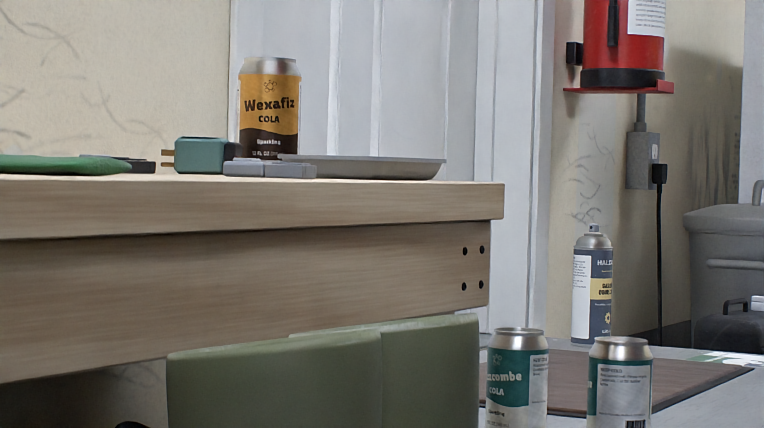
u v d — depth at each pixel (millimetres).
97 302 989
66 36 1539
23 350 929
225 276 1119
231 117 1792
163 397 1708
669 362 2305
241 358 863
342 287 1273
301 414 860
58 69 1531
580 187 2832
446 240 1446
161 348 1053
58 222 938
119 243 1007
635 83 2650
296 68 1564
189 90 1730
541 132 2622
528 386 1604
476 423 1017
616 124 2994
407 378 983
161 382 1704
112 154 1612
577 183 2817
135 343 1027
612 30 2632
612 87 2799
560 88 2726
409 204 1355
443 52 2550
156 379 1695
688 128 3414
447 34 2559
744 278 2933
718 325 2693
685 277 3438
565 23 2736
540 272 2642
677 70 3327
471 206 1470
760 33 3291
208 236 1098
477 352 1017
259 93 1543
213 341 1108
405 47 2417
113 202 985
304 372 860
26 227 913
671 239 3335
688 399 1983
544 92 2627
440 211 1411
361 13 2286
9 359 918
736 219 2919
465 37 2609
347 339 872
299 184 1188
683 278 3424
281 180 1168
